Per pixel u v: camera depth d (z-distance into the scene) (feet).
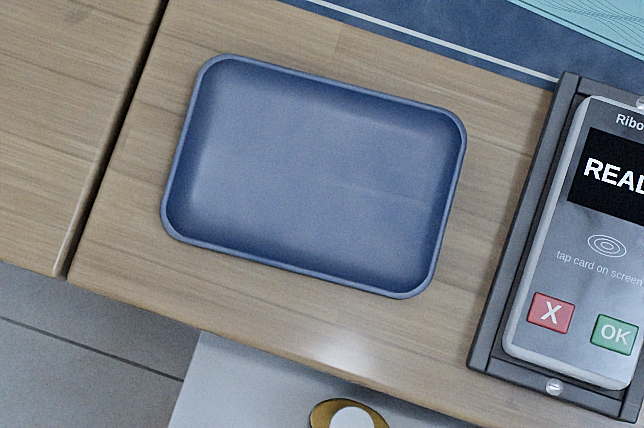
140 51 2.668
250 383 3.513
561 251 2.443
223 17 2.669
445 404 2.563
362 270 2.577
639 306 2.429
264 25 2.667
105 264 2.602
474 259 2.601
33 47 2.662
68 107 2.645
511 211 2.614
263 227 2.598
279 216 2.600
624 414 2.488
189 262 2.602
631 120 2.476
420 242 2.584
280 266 2.542
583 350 2.418
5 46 2.663
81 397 5.558
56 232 2.611
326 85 2.596
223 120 2.627
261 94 2.634
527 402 2.563
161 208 2.558
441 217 2.557
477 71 2.652
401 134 2.622
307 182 2.610
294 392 3.509
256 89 2.633
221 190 2.608
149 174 2.626
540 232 2.474
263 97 2.633
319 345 2.579
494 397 2.564
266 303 2.590
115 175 2.626
